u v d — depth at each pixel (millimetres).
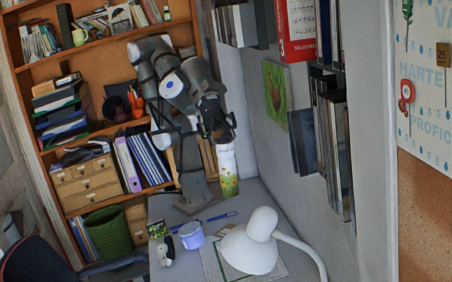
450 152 282
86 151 1781
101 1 1594
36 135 1622
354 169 484
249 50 1552
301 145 762
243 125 1978
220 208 1889
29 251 1259
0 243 1365
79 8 1554
